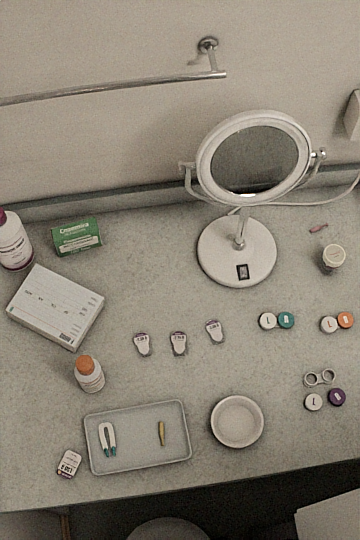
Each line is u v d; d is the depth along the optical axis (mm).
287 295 1109
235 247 1097
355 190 1196
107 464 991
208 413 1029
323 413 1033
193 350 1068
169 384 1045
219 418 1022
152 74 849
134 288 1107
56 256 1126
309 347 1075
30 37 740
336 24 798
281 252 1141
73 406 1027
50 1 691
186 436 1003
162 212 1165
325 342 1079
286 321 1075
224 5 743
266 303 1103
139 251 1134
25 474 983
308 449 1010
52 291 1072
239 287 1105
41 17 712
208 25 774
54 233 1075
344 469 1749
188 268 1124
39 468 987
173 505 1702
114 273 1116
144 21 750
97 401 1031
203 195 931
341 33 816
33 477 982
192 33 784
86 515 1685
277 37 812
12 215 1001
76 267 1119
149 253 1133
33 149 964
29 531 1240
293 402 1039
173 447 1004
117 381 1044
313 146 1080
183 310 1094
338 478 1739
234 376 1053
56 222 1152
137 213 1163
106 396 1035
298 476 1739
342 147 1095
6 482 977
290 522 1091
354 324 1093
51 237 1140
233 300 1103
